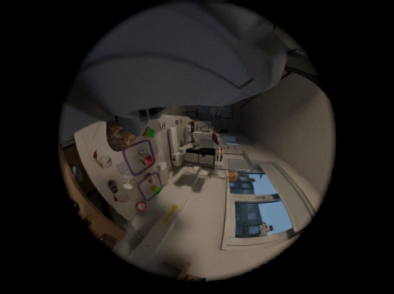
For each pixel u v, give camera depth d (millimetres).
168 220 275
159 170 507
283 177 484
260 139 1674
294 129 528
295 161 475
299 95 307
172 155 757
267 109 1245
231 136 2719
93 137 119
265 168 754
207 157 789
